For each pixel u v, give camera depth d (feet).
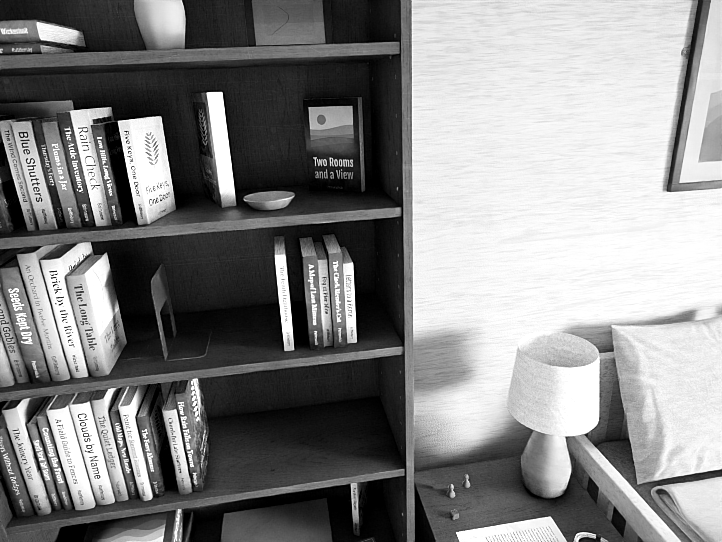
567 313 4.637
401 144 2.876
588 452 4.429
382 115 3.305
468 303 4.442
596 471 4.327
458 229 4.196
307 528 4.282
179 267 3.849
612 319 4.736
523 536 3.875
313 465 3.719
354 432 4.052
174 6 2.742
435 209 4.107
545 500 4.196
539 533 3.894
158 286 3.250
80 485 3.347
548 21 3.758
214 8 3.318
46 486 3.349
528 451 4.210
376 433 4.029
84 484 3.354
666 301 4.764
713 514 3.846
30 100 3.329
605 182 4.262
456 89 3.818
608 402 4.823
